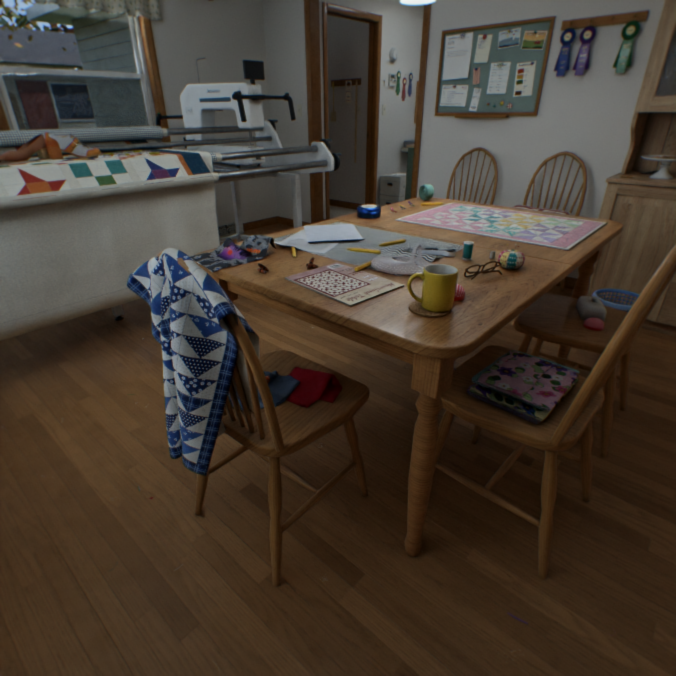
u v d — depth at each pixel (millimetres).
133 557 1306
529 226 1773
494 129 3204
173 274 880
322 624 1132
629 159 2574
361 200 5780
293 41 4132
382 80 5012
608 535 1360
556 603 1175
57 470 1627
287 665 1048
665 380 2131
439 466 1404
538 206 3060
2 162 2005
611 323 1679
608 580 1231
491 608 1164
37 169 1870
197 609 1168
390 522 1410
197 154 2391
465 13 3064
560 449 1098
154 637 1107
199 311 907
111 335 2611
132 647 1087
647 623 1127
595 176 2885
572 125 2871
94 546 1341
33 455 1700
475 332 944
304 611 1161
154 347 2473
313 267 1334
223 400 993
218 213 4569
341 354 2386
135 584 1232
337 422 1181
